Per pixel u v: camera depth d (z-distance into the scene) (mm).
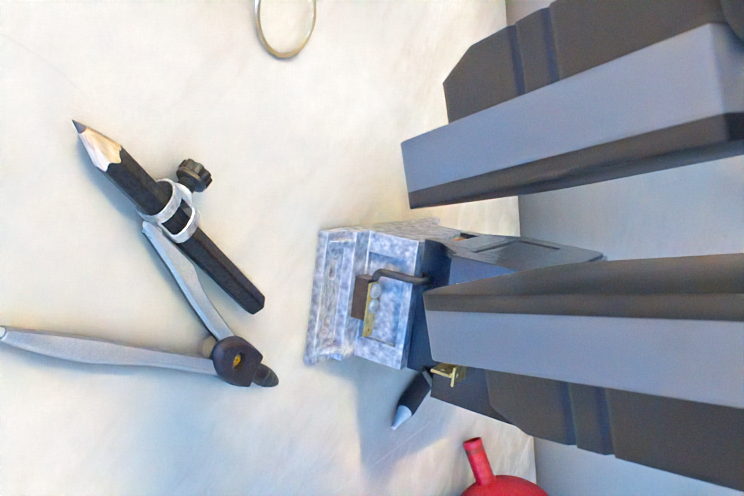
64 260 161
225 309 215
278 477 261
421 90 299
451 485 443
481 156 58
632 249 443
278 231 230
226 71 194
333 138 247
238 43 196
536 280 65
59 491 173
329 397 283
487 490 426
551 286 58
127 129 169
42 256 156
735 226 395
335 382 284
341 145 253
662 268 59
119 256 175
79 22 152
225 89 196
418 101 298
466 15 323
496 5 351
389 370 327
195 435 214
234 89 199
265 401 244
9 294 151
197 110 188
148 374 192
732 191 382
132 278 180
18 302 153
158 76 174
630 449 53
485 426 482
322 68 233
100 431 181
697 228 408
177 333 198
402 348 264
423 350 266
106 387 180
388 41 267
